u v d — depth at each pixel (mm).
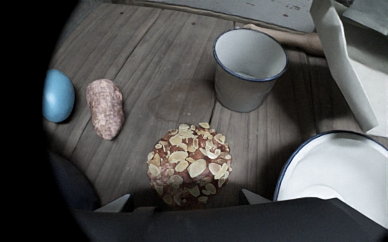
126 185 175
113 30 291
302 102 272
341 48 128
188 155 189
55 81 165
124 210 81
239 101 215
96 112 175
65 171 129
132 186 176
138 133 206
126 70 250
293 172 184
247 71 275
